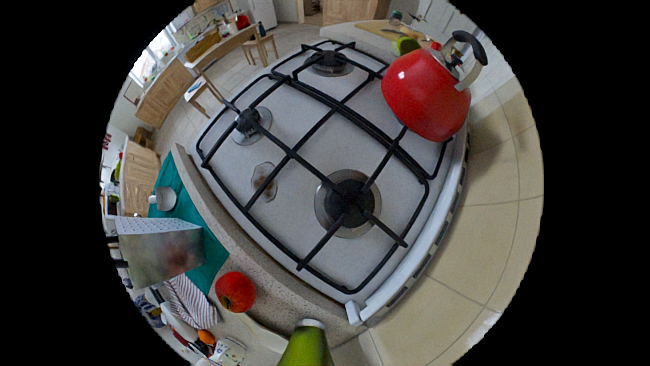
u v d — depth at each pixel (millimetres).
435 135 179
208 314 124
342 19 1011
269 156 239
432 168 239
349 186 207
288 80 234
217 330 132
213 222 180
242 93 251
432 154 244
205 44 448
